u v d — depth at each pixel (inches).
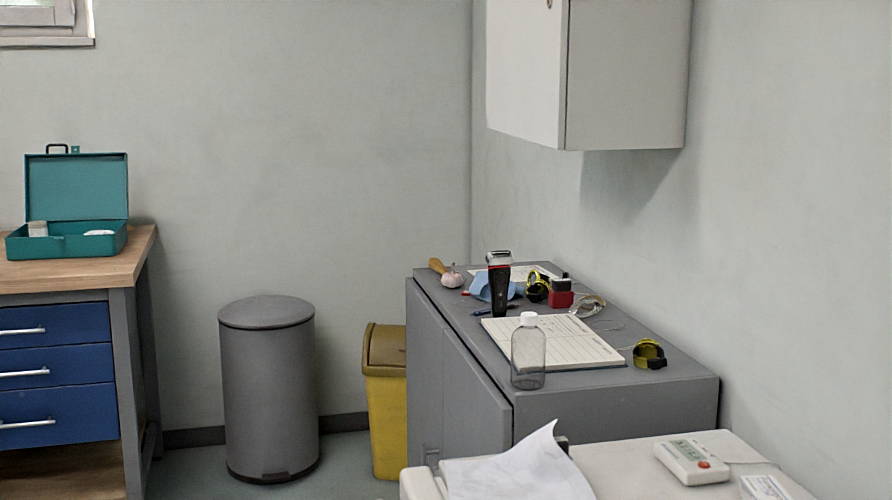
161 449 124.67
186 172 120.43
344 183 125.99
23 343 94.75
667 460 52.33
